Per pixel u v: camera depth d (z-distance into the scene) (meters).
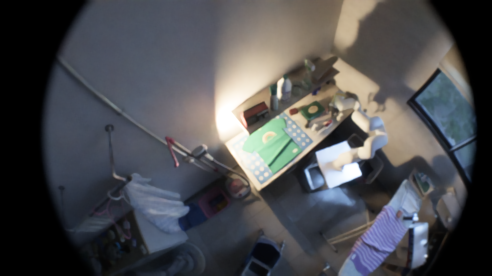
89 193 0.683
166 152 1.019
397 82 0.924
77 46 0.254
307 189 1.939
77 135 0.443
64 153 0.413
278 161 1.313
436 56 0.511
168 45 0.529
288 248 1.637
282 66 1.125
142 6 0.341
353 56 1.175
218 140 1.361
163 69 0.596
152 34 0.448
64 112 0.336
